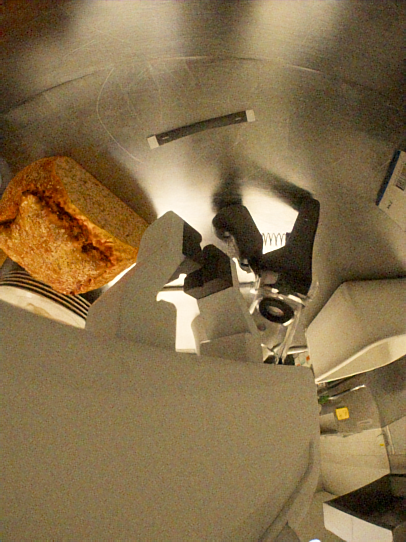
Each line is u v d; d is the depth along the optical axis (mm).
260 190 216
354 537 446
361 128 144
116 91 132
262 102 143
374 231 248
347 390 1327
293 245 160
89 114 145
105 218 188
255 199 225
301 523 1134
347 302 311
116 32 53
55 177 151
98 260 187
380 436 1267
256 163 192
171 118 158
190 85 134
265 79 126
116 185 208
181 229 60
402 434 1000
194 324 404
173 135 165
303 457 59
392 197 180
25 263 183
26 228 150
